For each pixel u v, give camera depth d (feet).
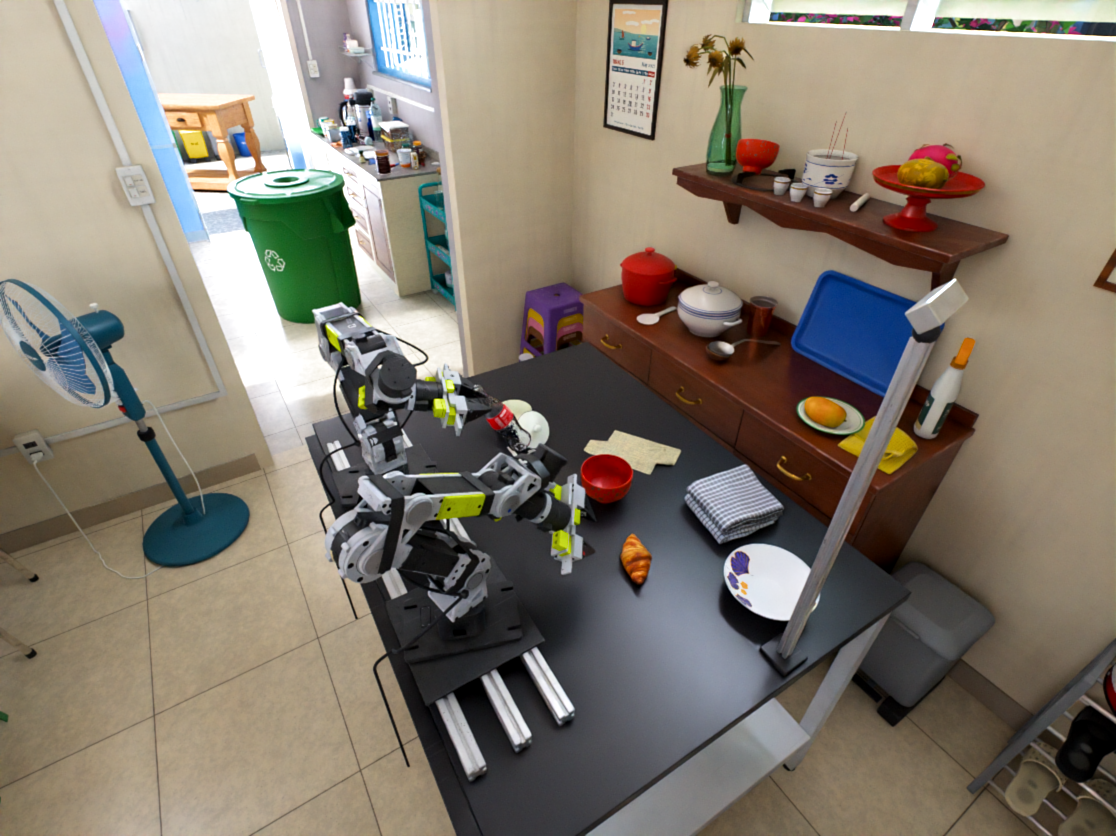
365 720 5.787
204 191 21.138
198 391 7.742
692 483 4.321
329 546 2.535
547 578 3.877
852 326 5.755
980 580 5.566
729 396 5.602
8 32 5.217
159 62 23.114
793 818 5.114
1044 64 3.987
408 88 13.788
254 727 5.727
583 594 3.775
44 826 5.040
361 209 14.291
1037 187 4.235
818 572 2.921
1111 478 4.416
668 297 7.334
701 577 3.890
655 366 6.545
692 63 5.185
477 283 9.228
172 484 7.245
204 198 20.420
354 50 15.117
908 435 5.052
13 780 5.332
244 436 8.423
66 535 7.737
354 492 4.322
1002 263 4.575
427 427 5.221
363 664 6.270
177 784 5.312
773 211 5.287
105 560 7.400
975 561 5.548
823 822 5.091
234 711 5.853
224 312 13.152
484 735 3.055
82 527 7.809
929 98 4.640
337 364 4.018
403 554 2.673
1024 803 4.914
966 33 4.328
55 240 6.139
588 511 3.686
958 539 5.623
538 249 9.526
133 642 6.469
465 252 8.831
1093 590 4.765
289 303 12.411
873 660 5.849
